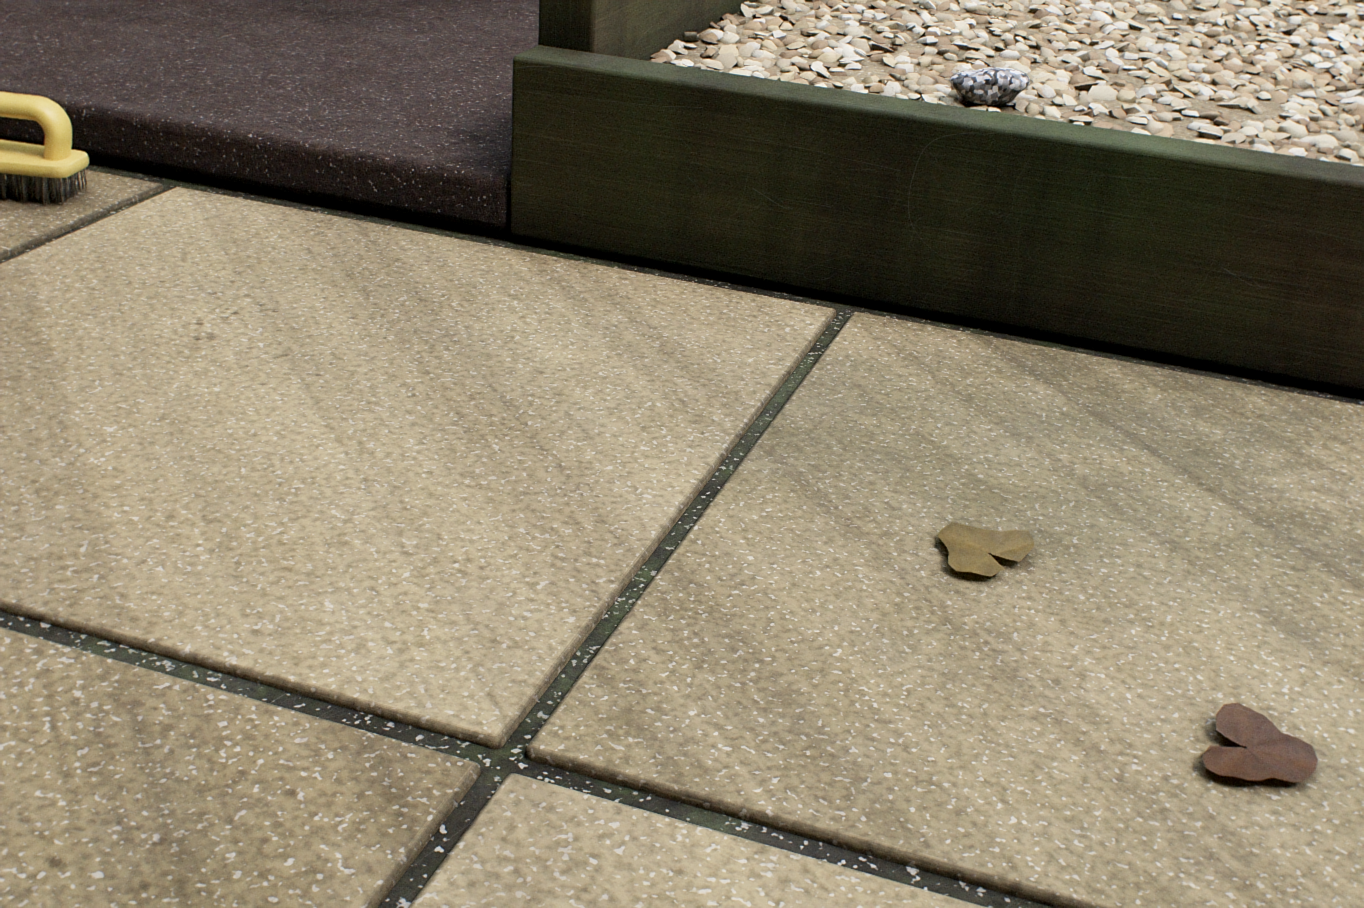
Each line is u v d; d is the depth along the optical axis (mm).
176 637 787
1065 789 723
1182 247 1151
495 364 1103
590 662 791
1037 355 1176
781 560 889
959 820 699
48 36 1641
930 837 687
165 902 626
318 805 682
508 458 979
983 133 1166
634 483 961
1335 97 1453
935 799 711
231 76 1545
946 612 851
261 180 1396
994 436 1048
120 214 1327
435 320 1167
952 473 997
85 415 996
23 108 1308
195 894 631
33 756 700
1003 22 1653
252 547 867
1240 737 756
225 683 765
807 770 723
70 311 1140
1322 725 780
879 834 687
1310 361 1153
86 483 919
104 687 747
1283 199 1114
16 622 799
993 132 1163
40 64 1541
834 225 1234
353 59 1635
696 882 654
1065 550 919
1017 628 841
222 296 1182
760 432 1046
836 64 1459
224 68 1571
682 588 856
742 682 782
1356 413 1118
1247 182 1118
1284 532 955
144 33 1679
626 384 1087
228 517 895
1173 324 1176
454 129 1430
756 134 1225
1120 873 674
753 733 746
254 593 827
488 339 1142
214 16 1769
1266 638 848
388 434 998
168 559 851
